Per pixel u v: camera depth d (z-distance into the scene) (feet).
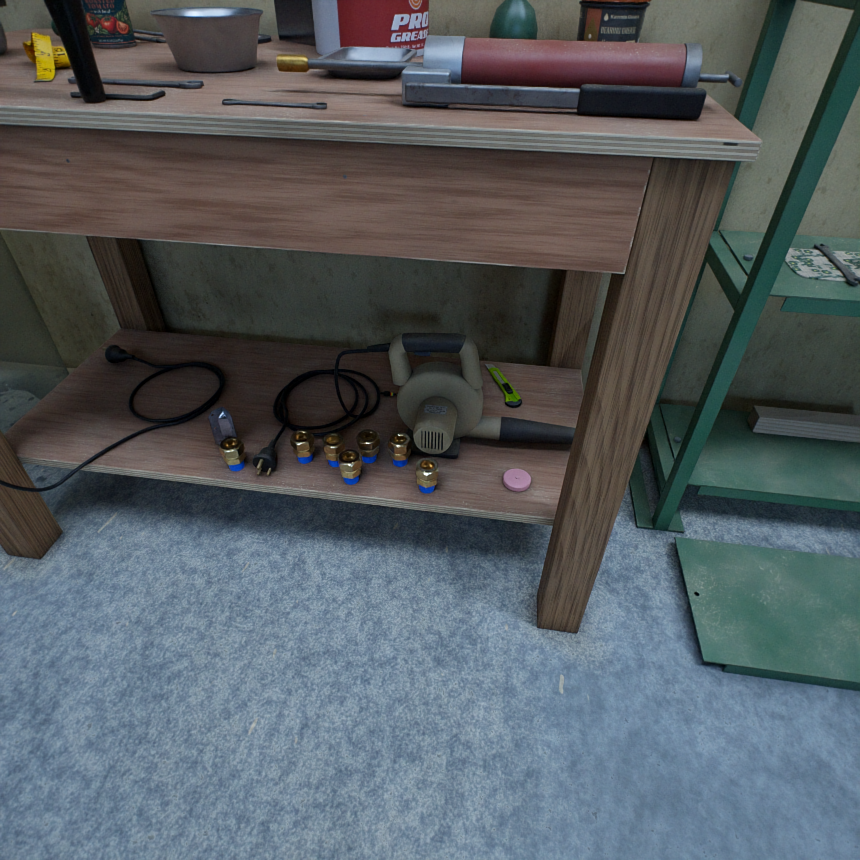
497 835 2.672
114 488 4.351
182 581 3.721
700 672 3.287
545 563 3.389
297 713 3.088
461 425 3.556
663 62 1.845
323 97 2.073
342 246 2.097
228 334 5.043
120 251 4.316
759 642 3.334
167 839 2.646
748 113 3.273
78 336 5.309
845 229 3.767
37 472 4.474
